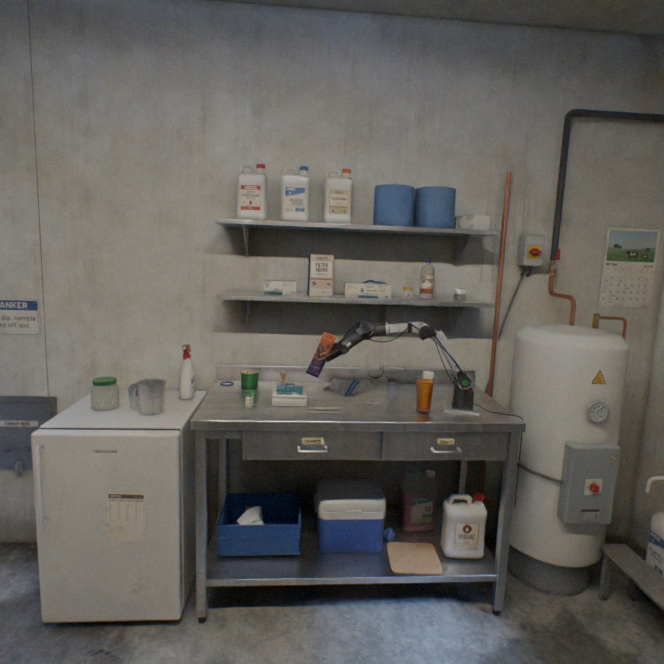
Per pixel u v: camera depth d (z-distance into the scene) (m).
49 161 2.202
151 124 2.212
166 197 2.265
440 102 2.296
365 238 2.364
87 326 2.325
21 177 2.203
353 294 2.221
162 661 1.780
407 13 2.201
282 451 1.885
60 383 2.355
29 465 2.391
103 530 1.848
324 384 2.400
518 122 2.337
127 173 2.236
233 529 2.069
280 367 2.413
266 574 1.990
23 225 2.235
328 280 2.208
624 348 2.044
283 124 2.256
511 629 1.999
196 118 2.223
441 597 2.173
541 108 2.336
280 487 2.522
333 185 2.155
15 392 2.345
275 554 2.096
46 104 2.166
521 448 2.211
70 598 1.878
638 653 1.899
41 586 1.863
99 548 1.857
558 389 2.060
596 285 2.490
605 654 1.888
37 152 2.193
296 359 2.427
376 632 1.956
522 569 2.287
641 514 2.622
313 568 2.040
